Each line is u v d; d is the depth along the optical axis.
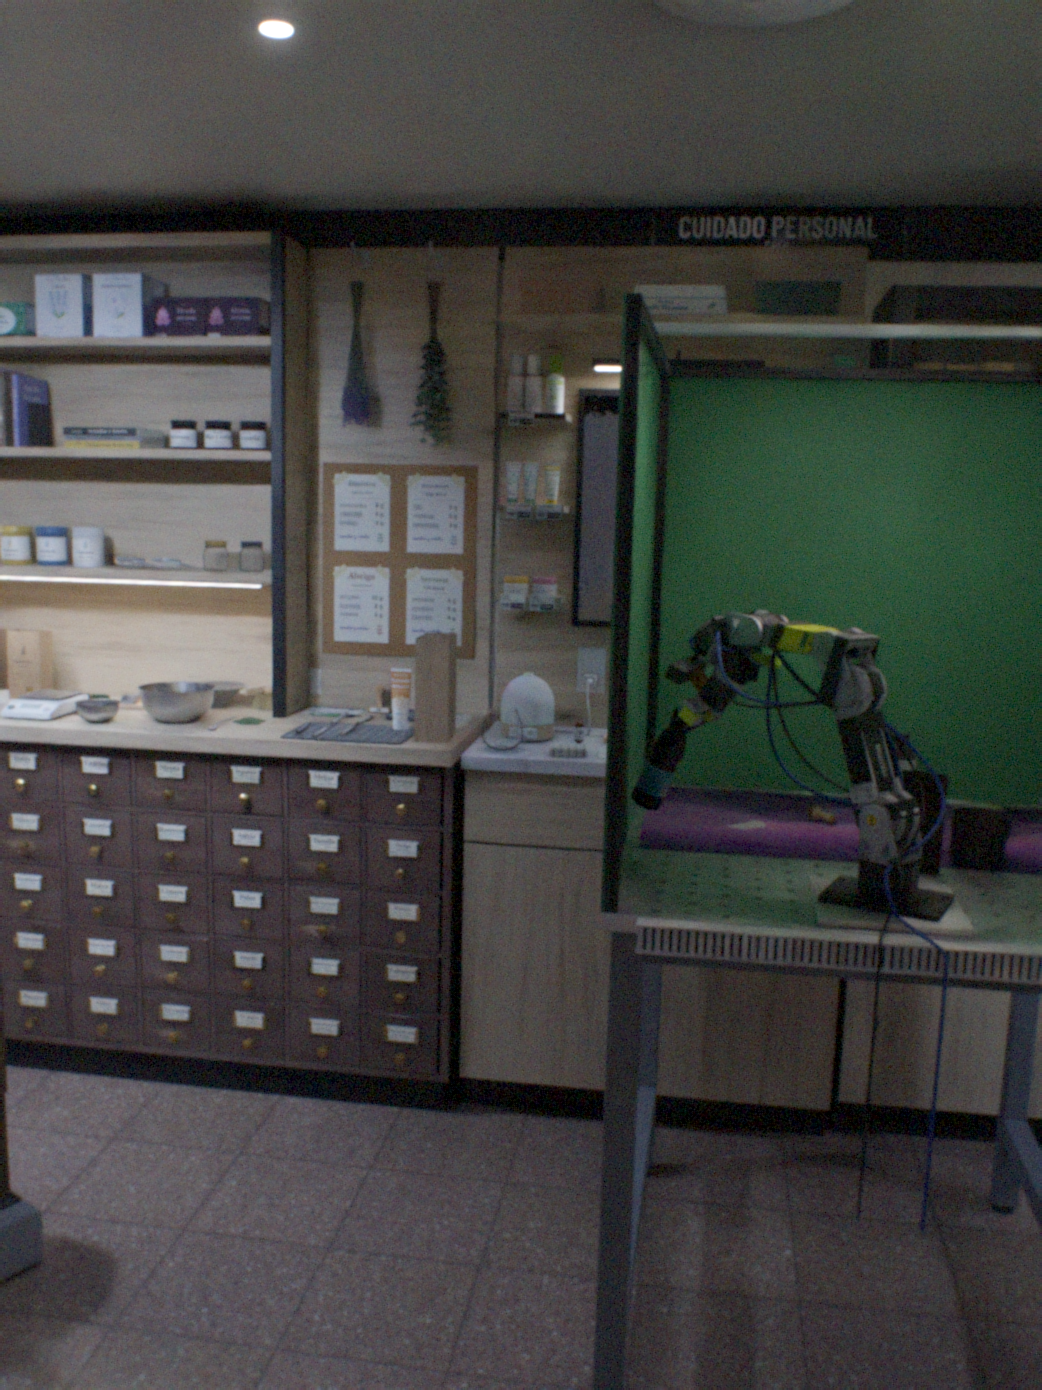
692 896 1.899
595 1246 2.505
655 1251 2.493
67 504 3.387
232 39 1.989
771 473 2.548
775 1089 2.902
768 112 2.293
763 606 2.592
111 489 3.361
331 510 3.269
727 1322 2.275
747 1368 2.151
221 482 3.311
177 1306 2.277
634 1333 2.239
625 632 1.745
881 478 2.514
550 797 2.875
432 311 3.085
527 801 2.885
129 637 3.419
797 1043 2.877
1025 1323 2.284
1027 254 2.936
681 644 2.632
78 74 2.167
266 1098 3.093
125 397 3.316
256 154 2.665
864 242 2.986
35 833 3.058
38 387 3.265
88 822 3.029
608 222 3.071
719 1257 2.477
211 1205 2.612
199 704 3.034
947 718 2.566
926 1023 2.874
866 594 2.554
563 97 2.243
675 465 2.578
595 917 2.904
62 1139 2.861
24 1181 2.678
